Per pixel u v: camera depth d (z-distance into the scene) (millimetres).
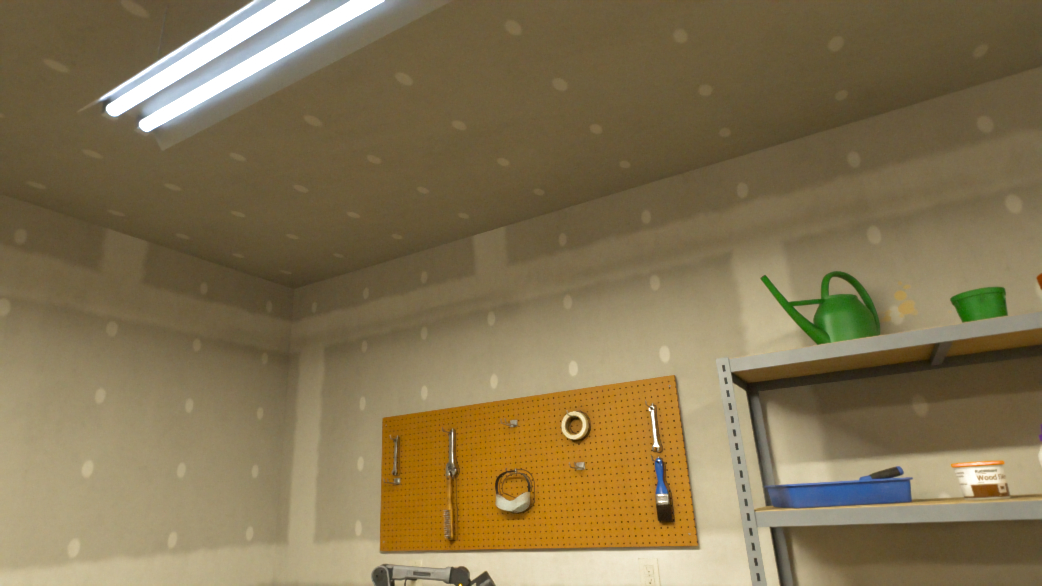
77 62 1792
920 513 1494
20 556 2279
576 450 2496
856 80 2073
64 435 2484
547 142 2329
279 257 3230
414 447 2907
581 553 2397
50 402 2466
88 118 2041
